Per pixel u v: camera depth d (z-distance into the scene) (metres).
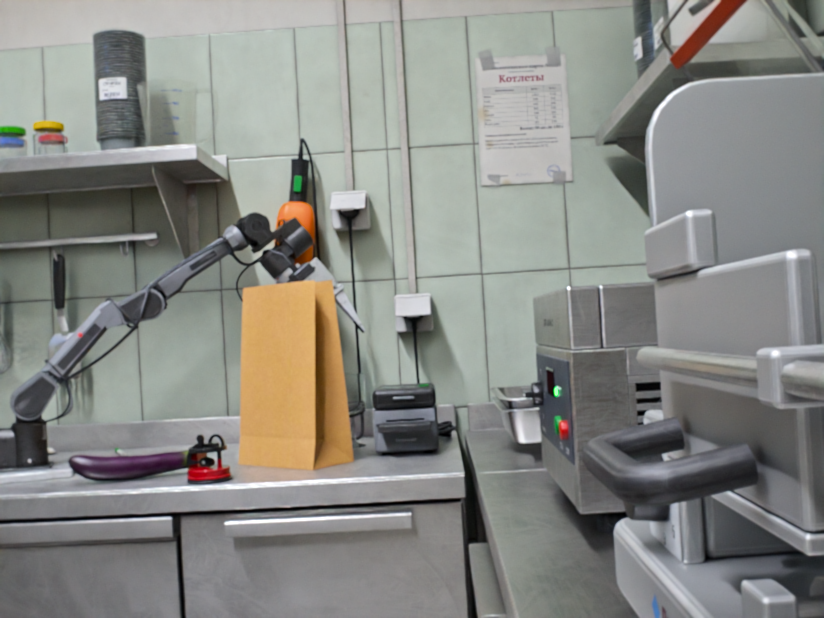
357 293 2.073
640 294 0.972
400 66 2.075
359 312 2.072
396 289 2.071
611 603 0.735
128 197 2.093
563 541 0.955
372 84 2.086
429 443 1.686
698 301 0.446
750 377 0.326
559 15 2.080
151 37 2.103
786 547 0.573
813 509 0.327
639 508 0.593
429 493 1.447
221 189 2.088
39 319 2.090
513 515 1.101
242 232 1.864
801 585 0.508
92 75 2.104
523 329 2.061
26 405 1.644
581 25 2.078
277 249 1.889
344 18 2.092
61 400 2.084
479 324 2.064
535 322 1.292
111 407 2.080
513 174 2.069
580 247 2.063
